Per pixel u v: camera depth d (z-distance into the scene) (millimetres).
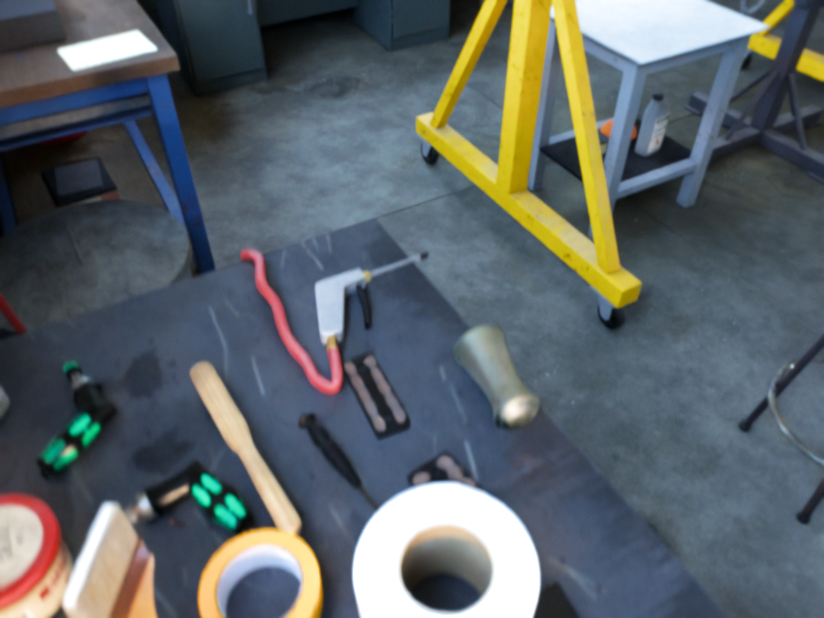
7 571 598
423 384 856
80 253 1502
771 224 2597
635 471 1803
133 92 1675
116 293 1436
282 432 803
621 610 650
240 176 2859
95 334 923
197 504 734
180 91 3436
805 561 1620
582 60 1916
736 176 2842
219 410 782
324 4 3849
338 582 671
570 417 1934
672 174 2505
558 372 2057
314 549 696
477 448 785
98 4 1887
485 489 746
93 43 1689
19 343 911
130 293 1441
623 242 2520
